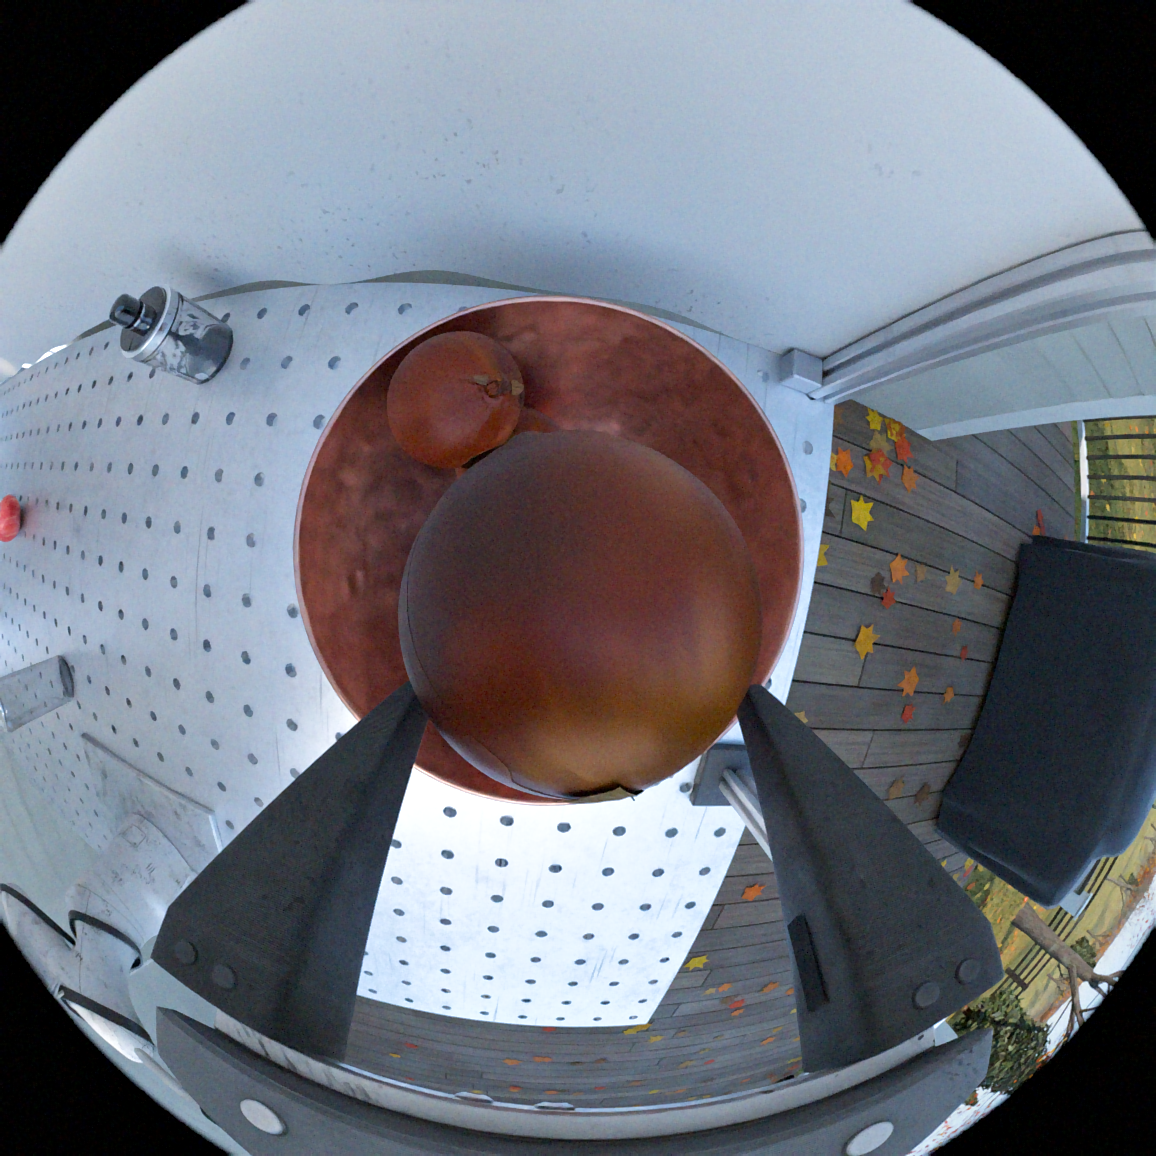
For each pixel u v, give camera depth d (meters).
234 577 0.333
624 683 0.062
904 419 1.176
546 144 0.157
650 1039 1.446
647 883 0.401
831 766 0.072
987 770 1.211
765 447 0.263
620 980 0.420
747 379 0.357
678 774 0.389
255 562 0.334
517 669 0.063
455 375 0.200
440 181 0.197
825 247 0.192
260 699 0.347
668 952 0.419
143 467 0.307
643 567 0.063
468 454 0.227
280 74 0.058
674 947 0.419
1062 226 0.050
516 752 0.068
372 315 0.321
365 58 0.074
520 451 0.077
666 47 0.077
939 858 1.490
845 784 0.067
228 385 0.312
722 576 0.069
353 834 0.062
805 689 1.270
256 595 0.337
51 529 0.288
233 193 0.149
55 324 0.184
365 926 0.058
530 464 0.072
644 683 0.063
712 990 1.419
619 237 0.246
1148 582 0.555
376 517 0.292
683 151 0.151
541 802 0.265
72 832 0.589
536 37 0.076
